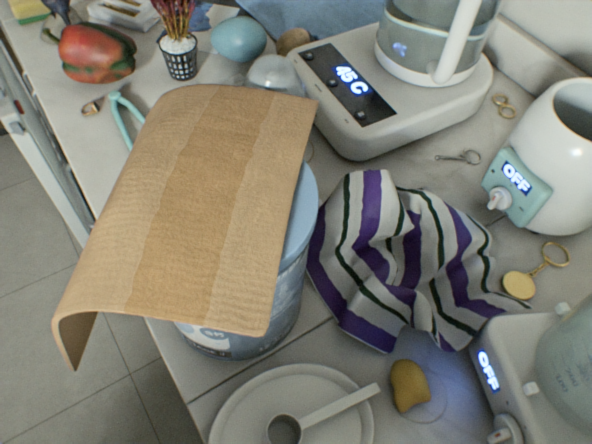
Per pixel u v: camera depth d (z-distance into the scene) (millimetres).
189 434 1173
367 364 432
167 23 585
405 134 558
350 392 410
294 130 356
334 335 446
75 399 1207
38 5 680
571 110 512
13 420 1173
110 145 567
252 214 306
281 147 343
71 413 1188
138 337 1306
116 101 597
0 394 1206
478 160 581
